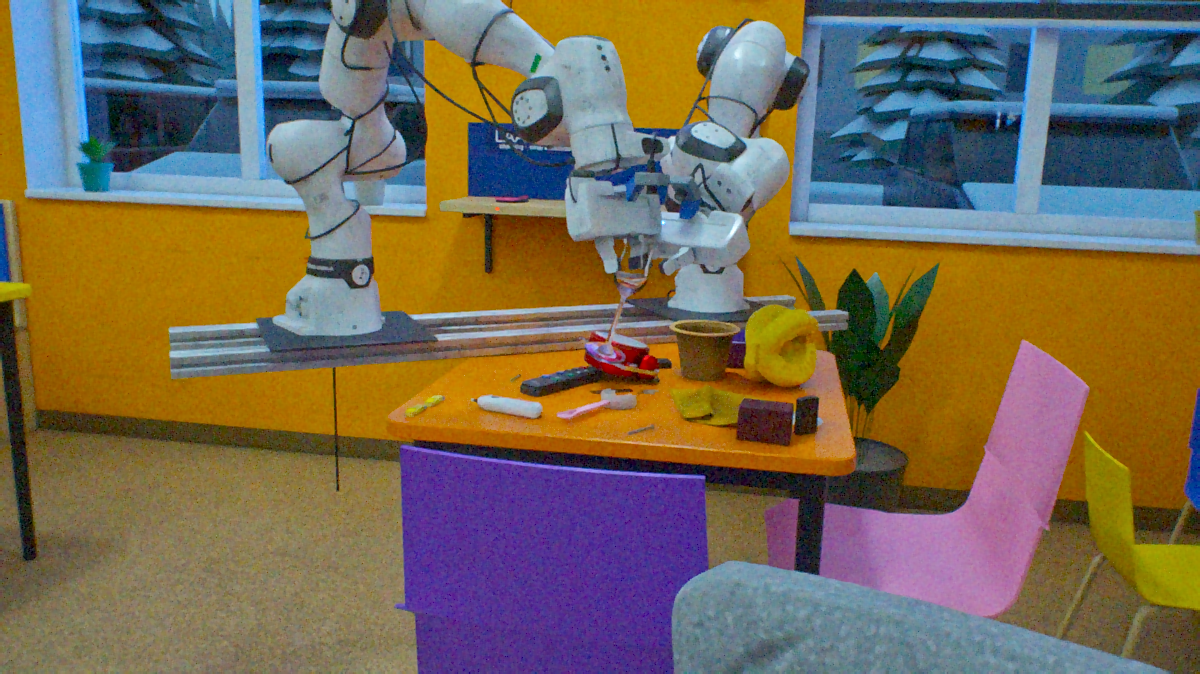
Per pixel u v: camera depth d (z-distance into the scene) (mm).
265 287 3309
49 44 3440
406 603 1131
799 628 637
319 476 3191
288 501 2972
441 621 1125
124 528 2738
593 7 2937
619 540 1025
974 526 1755
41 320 3483
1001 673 582
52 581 2413
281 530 2760
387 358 1739
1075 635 2318
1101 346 2889
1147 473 2942
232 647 2139
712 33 1757
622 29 2936
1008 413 1737
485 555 1069
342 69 1606
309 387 3358
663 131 2962
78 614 2258
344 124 1720
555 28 2969
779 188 1461
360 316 1766
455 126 3084
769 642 642
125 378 3474
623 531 1020
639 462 1401
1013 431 1698
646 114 2976
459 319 2000
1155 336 2858
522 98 1305
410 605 1130
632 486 998
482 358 1806
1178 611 1836
